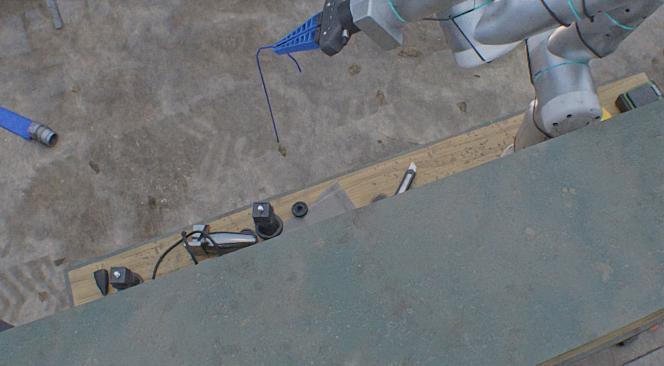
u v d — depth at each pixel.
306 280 1.000
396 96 2.789
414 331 0.951
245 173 2.690
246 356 0.954
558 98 1.288
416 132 2.720
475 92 2.777
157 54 2.934
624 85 1.761
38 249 2.610
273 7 2.996
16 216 2.671
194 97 2.838
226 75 2.871
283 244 1.030
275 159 2.707
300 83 2.836
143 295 1.009
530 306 0.952
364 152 2.699
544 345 0.924
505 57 2.836
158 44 2.954
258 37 2.937
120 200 2.674
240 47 2.922
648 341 2.349
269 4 3.004
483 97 2.767
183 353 0.962
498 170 1.058
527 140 1.471
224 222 1.669
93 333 0.986
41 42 3.004
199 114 2.805
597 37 1.213
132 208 2.658
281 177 2.676
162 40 2.962
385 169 1.701
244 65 2.885
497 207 1.029
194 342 0.969
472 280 0.978
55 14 2.968
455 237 1.012
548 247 0.991
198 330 0.977
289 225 1.655
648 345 2.344
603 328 0.927
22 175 2.742
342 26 1.191
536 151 1.068
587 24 1.213
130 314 0.996
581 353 1.501
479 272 0.983
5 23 3.066
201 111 2.810
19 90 2.909
